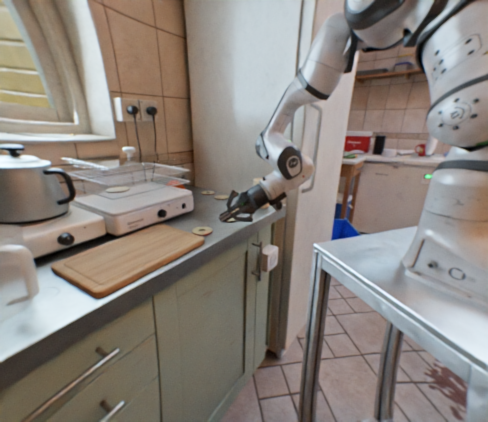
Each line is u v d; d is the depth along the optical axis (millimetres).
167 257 700
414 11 588
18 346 471
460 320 500
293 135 1121
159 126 1302
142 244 766
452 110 479
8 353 463
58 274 644
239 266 1020
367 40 666
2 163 719
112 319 578
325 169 1405
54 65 1136
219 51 1215
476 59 506
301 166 845
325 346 1610
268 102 1145
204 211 1086
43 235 703
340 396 1347
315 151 1122
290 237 1258
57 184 794
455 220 566
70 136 1095
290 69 1059
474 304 538
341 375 1445
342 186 3103
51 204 766
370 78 3187
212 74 1267
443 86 528
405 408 1338
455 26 537
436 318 498
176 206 988
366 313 1885
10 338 493
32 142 919
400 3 574
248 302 1121
